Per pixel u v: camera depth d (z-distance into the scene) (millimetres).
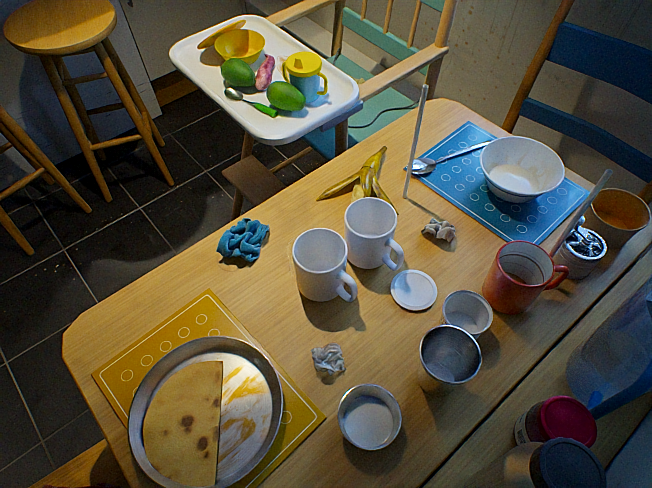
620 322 533
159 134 1966
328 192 852
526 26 1229
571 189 855
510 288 651
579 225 712
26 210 1821
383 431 609
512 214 823
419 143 940
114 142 1662
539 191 831
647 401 636
